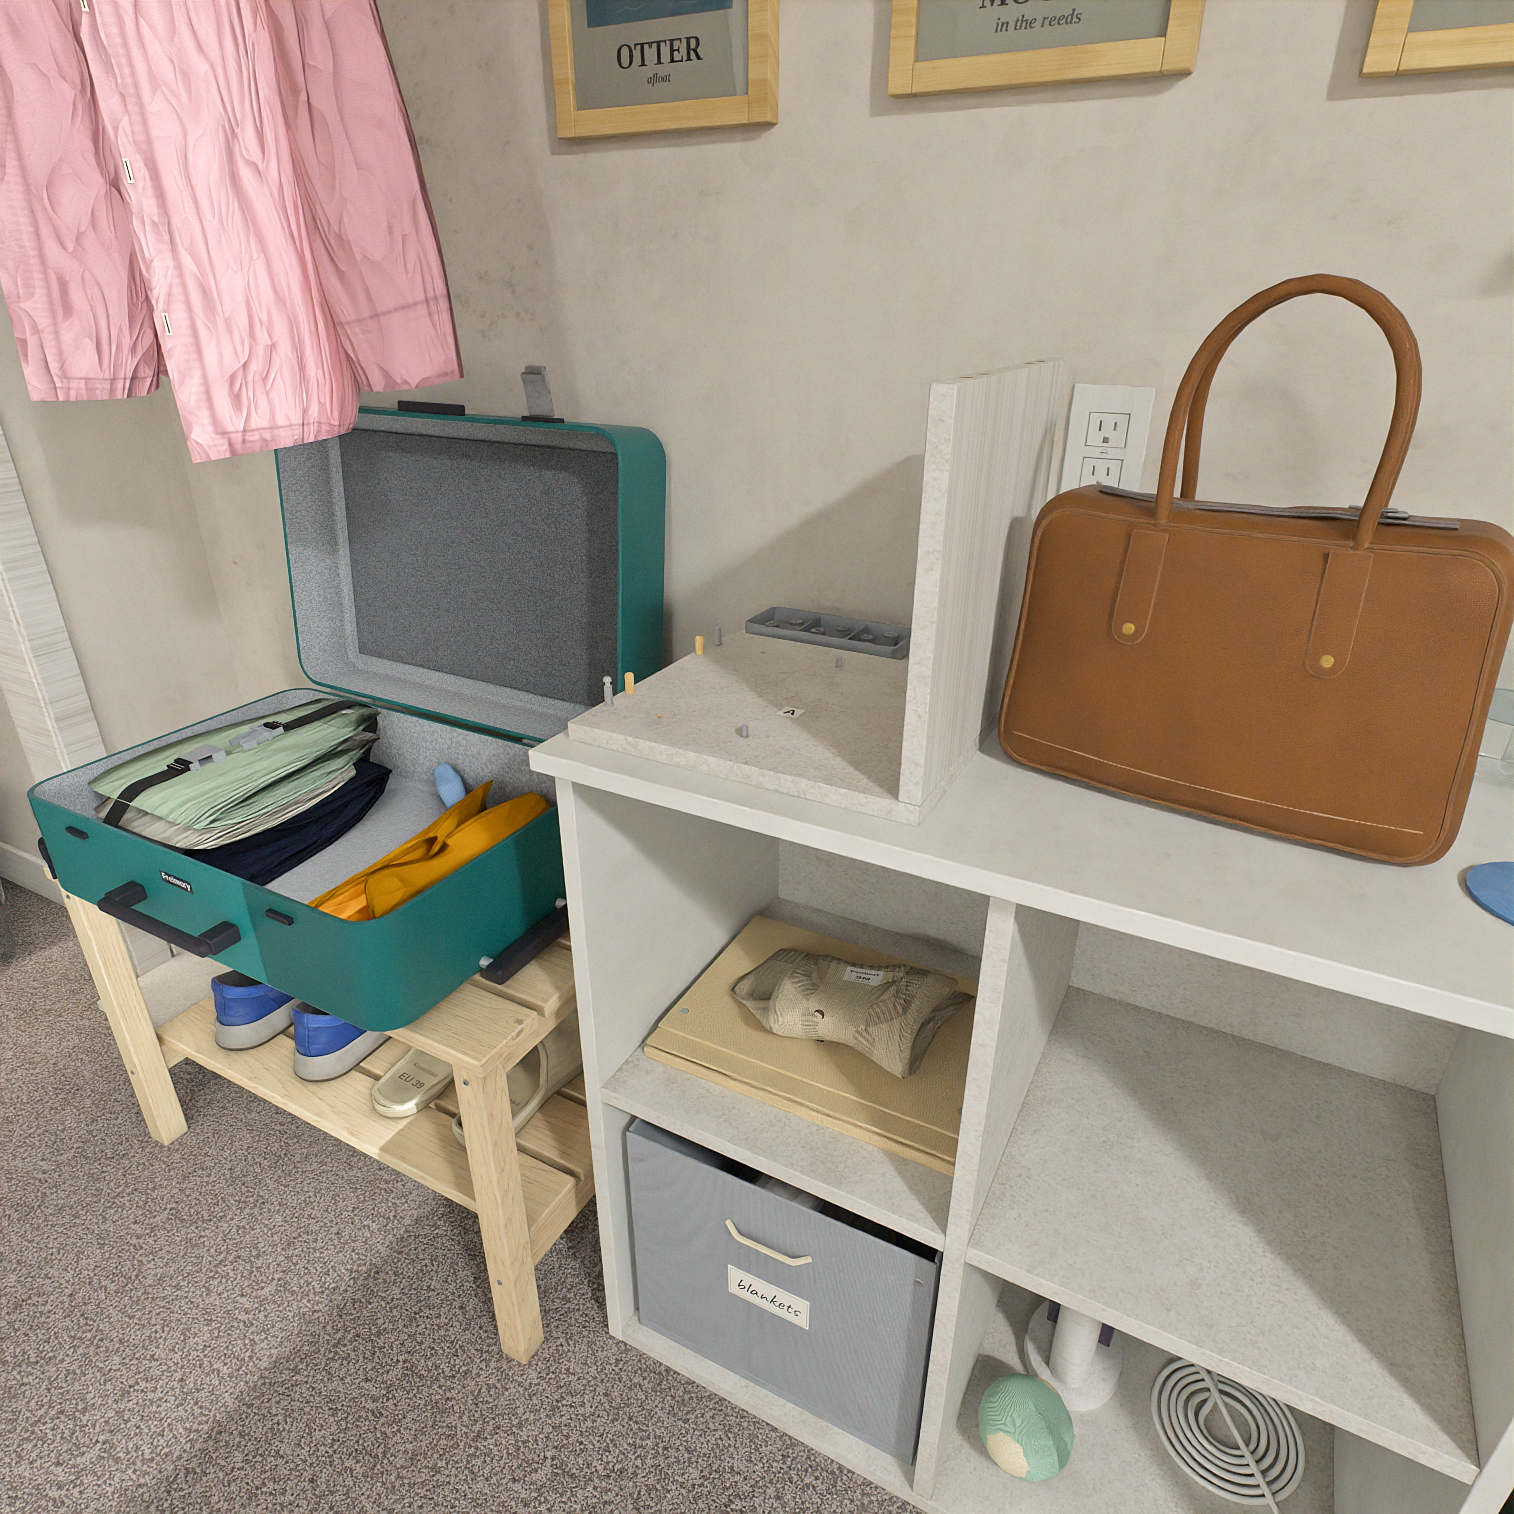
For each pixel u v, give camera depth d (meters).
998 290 0.869
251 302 0.858
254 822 1.057
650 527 1.081
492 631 1.268
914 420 0.950
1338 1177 0.847
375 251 0.775
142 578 1.497
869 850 0.649
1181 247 0.792
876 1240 0.864
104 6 0.746
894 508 0.994
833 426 0.991
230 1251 1.207
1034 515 0.772
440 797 1.278
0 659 1.415
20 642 1.369
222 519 1.523
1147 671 0.639
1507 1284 0.664
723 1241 0.970
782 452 1.029
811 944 1.111
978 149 0.834
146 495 1.477
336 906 1.042
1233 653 0.605
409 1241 1.221
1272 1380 0.689
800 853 1.194
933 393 0.546
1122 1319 0.734
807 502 1.037
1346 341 0.765
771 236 0.947
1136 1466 0.973
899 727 0.775
